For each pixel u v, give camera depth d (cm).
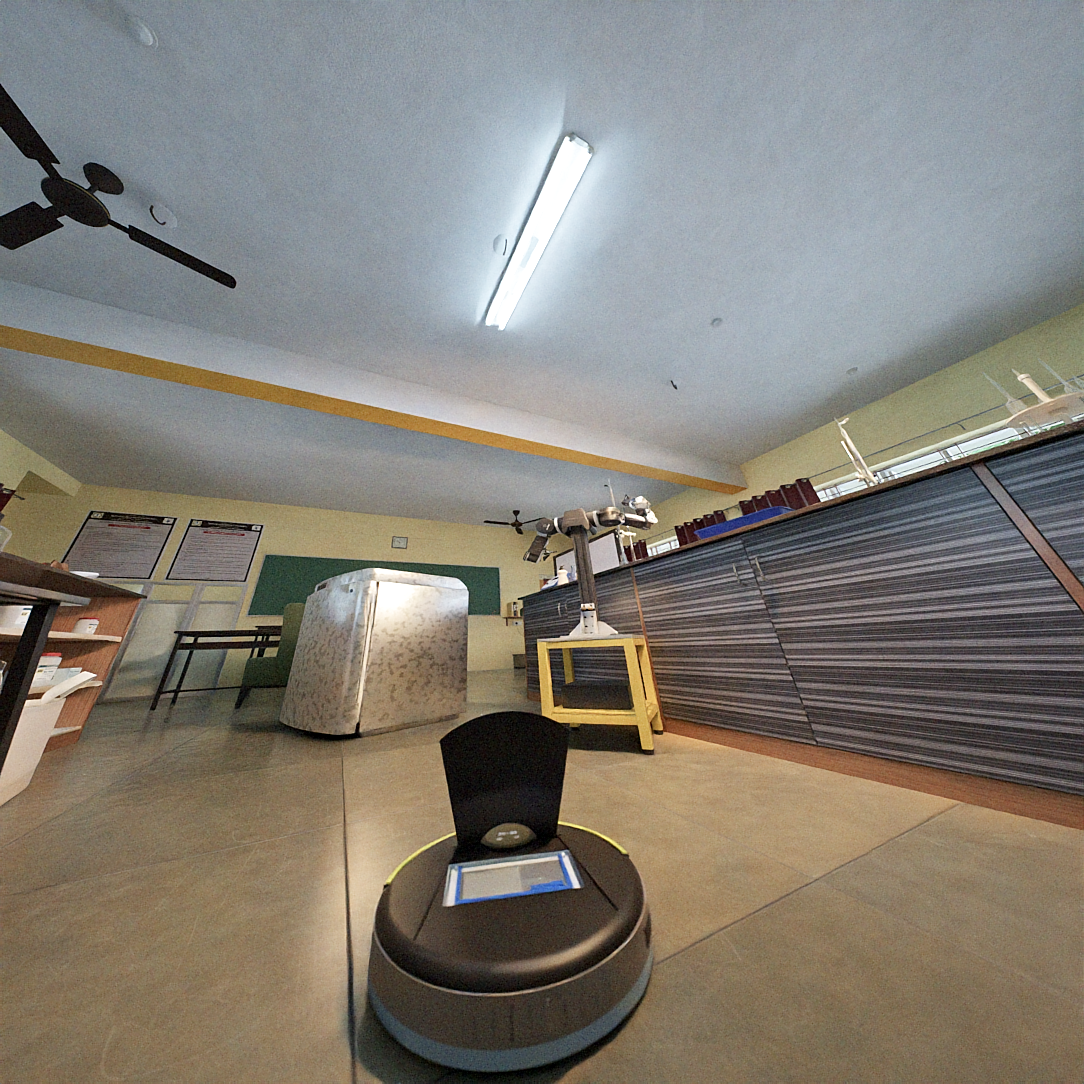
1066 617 67.5
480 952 35.9
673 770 100.6
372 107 167.5
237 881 58.7
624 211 212.1
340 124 172.5
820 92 168.8
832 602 100.4
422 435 423.8
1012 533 74.6
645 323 287.3
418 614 192.6
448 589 212.7
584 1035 32.1
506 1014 31.7
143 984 40.6
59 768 128.3
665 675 147.2
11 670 69.5
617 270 245.5
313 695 166.9
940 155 193.0
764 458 498.4
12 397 337.3
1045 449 72.6
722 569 131.9
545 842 55.5
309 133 175.0
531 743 60.6
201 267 203.5
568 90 164.9
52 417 366.6
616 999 34.4
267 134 174.8
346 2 140.3
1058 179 205.6
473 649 622.9
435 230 217.6
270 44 149.2
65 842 74.2
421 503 618.6
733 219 218.5
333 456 460.6
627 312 277.1
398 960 35.9
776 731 107.8
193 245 220.1
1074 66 164.2
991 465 78.6
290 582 552.4
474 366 323.7
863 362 338.6
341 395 301.1
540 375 337.8
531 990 32.6
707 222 219.5
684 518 605.9
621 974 35.7
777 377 353.5
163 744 158.9
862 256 243.2
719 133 181.1
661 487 595.2
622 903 41.4
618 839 66.5
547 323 283.6
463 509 652.9
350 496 579.4
